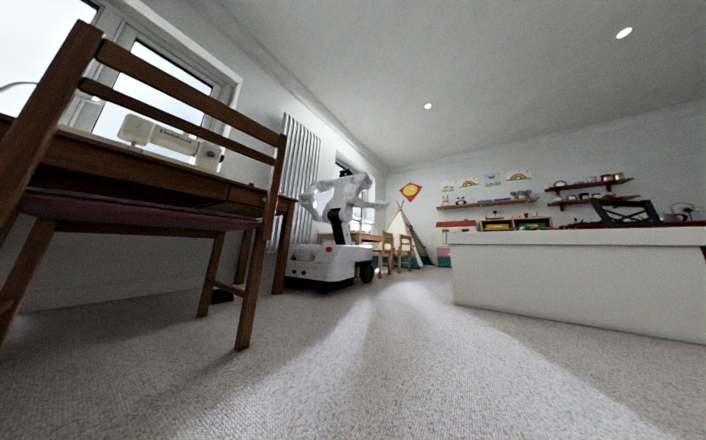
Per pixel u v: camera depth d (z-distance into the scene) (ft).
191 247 3.556
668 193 6.496
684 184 6.365
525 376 1.263
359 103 6.840
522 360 1.447
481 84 5.943
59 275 2.393
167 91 1.244
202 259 3.685
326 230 7.008
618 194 7.103
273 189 1.794
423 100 6.636
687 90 5.992
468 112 7.166
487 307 2.669
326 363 1.355
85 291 2.517
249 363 1.336
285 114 5.528
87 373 1.198
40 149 0.853
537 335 1.884
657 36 4.525
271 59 5.226
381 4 4.045
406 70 5.532
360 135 8.793
